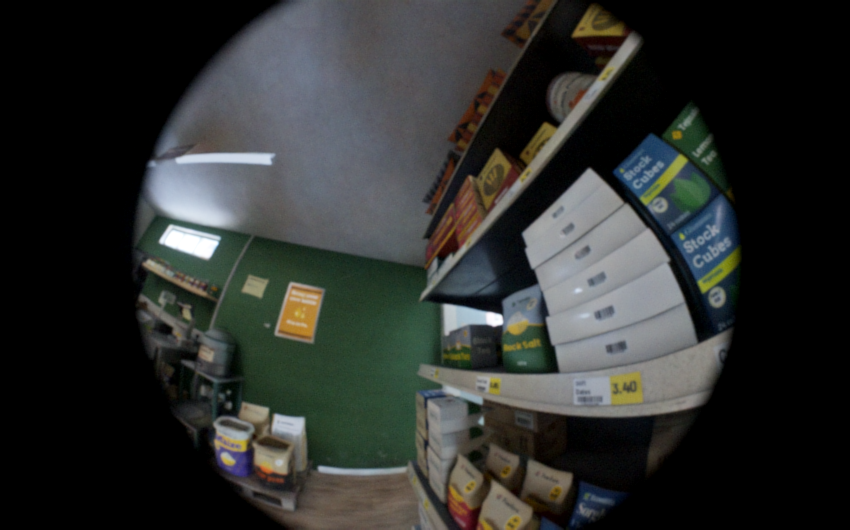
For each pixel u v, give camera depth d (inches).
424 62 19.20
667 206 2.57
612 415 2.51
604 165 7.94
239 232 53.58
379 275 76.21
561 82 6.72
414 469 12.96
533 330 8.69
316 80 18.37
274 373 37.92
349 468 29.79
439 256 29.50
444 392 20.08
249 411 23.16
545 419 13.50
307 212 50.91
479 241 15.09
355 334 58.98
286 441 21.35
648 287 3.25
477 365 14.75
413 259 81.36
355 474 28.82
